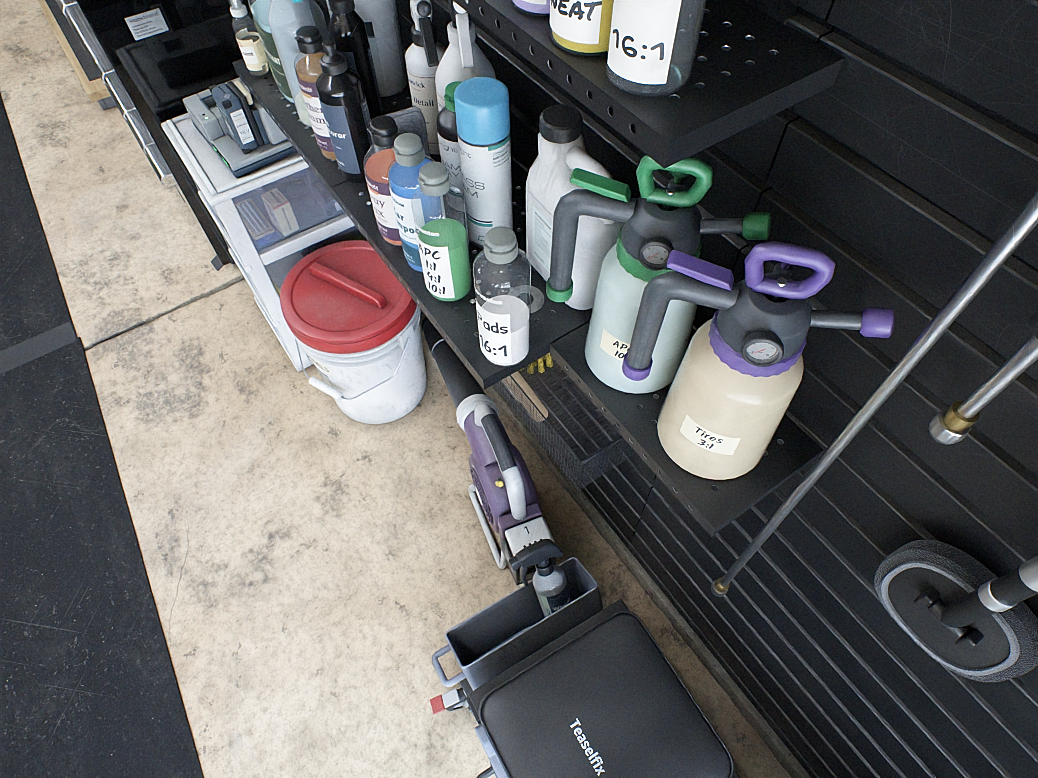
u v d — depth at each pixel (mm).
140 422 1749
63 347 1889
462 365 1560
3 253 2105
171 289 2013
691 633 1382
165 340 1902
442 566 1520
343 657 1412
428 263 811
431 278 833
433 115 977
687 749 971
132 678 1391
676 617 1401
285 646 1427
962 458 588
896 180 528
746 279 544
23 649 1428
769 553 959
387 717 1346
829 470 753
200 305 1975
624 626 1073
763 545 963
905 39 457
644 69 453
